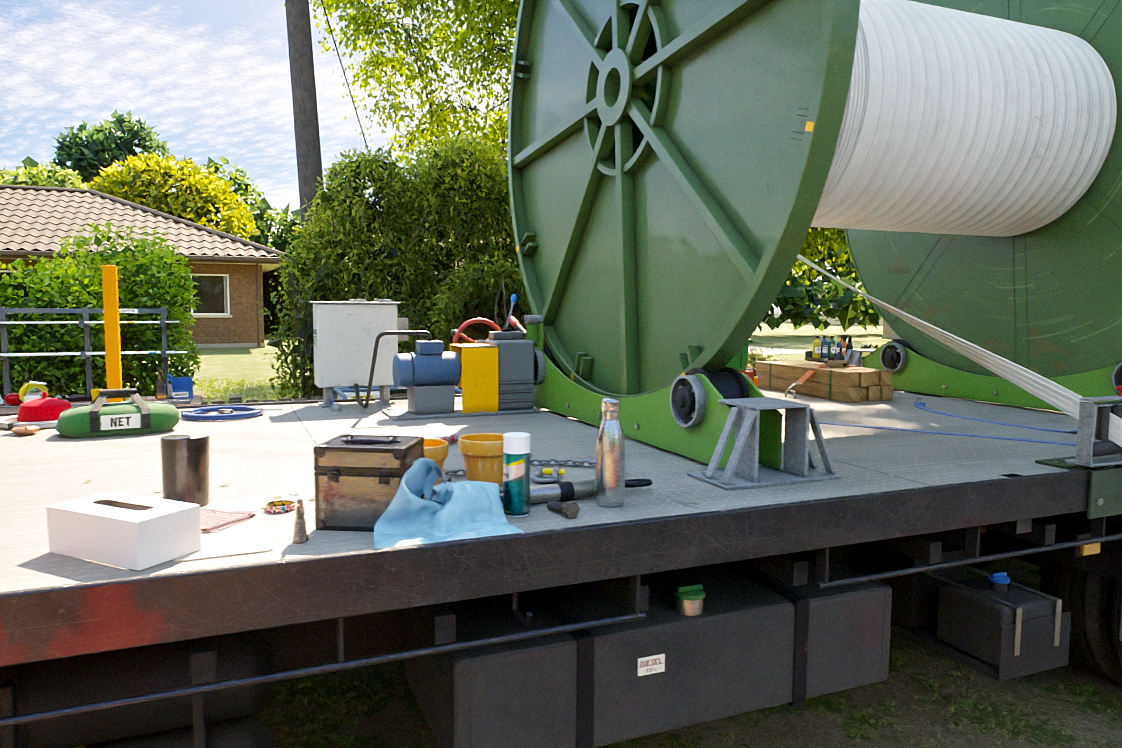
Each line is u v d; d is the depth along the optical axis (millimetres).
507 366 3495
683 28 2647
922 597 2825
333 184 8101
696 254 2614
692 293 2642
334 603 1528
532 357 3537
